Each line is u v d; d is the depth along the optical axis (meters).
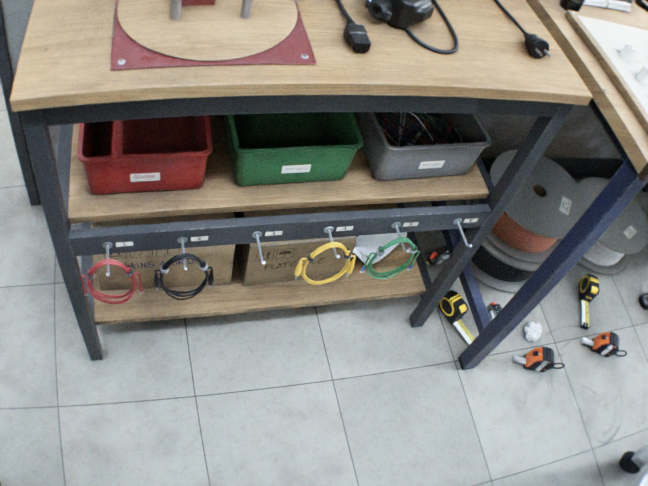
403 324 1.568
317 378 1.438
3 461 1.149
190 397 1.346
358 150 1.147
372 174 1.120
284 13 0.812
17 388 1.254
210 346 1.428
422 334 1.562
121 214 0.966
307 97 0.803
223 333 1.453
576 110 1.711
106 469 1.206
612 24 1.027
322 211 1.332
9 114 1.245
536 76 0.874
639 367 1.638
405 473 1.343
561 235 1.502
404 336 1.548
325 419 1.383
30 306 1.376
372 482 1.317
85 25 0.743
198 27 0.749
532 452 1.428
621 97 0.906
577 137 1.832
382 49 0.824
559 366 1.587
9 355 1.293
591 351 1.636
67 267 1.003
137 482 1.207
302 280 1.413
